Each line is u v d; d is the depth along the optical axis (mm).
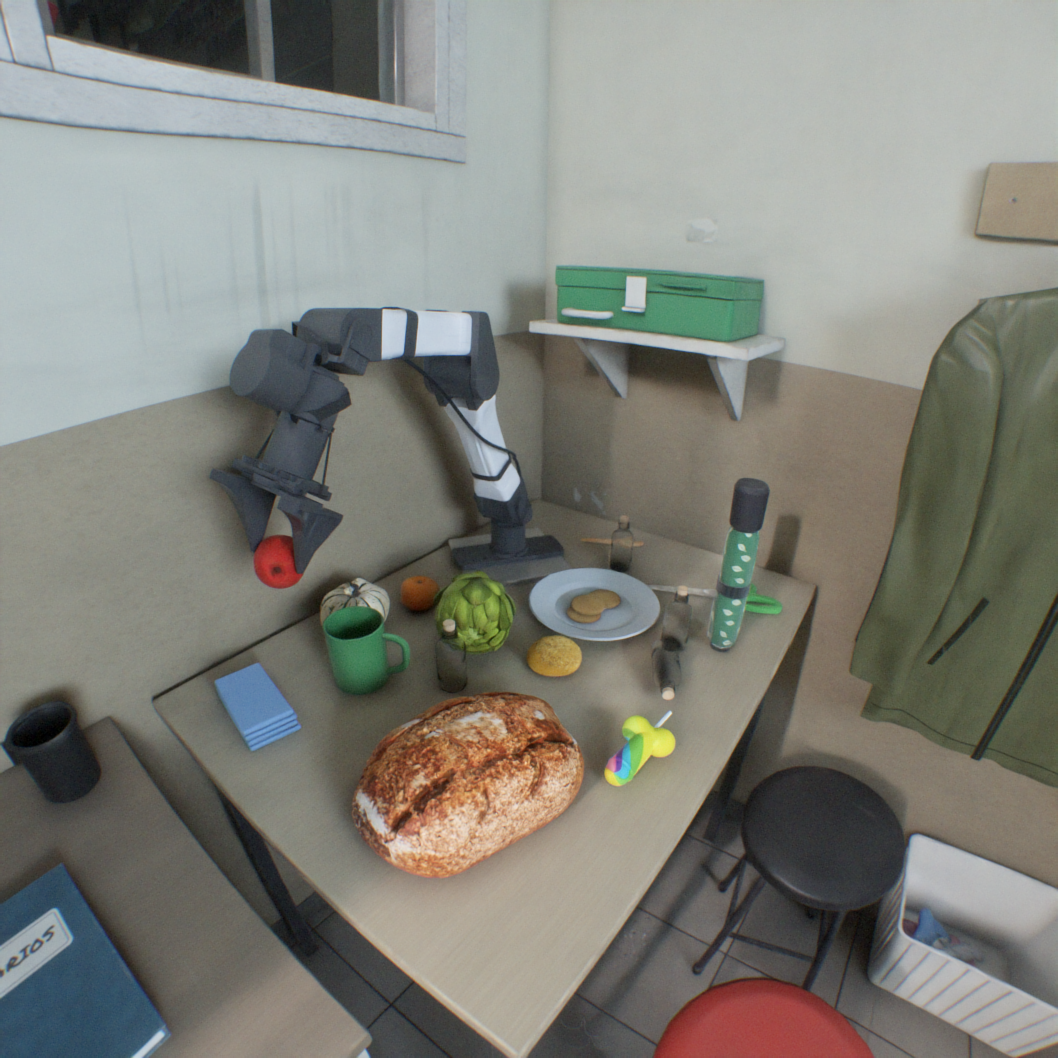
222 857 873
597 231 1054
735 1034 563
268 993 384
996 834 930
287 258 706
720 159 862
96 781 553
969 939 984
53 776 505
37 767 493
